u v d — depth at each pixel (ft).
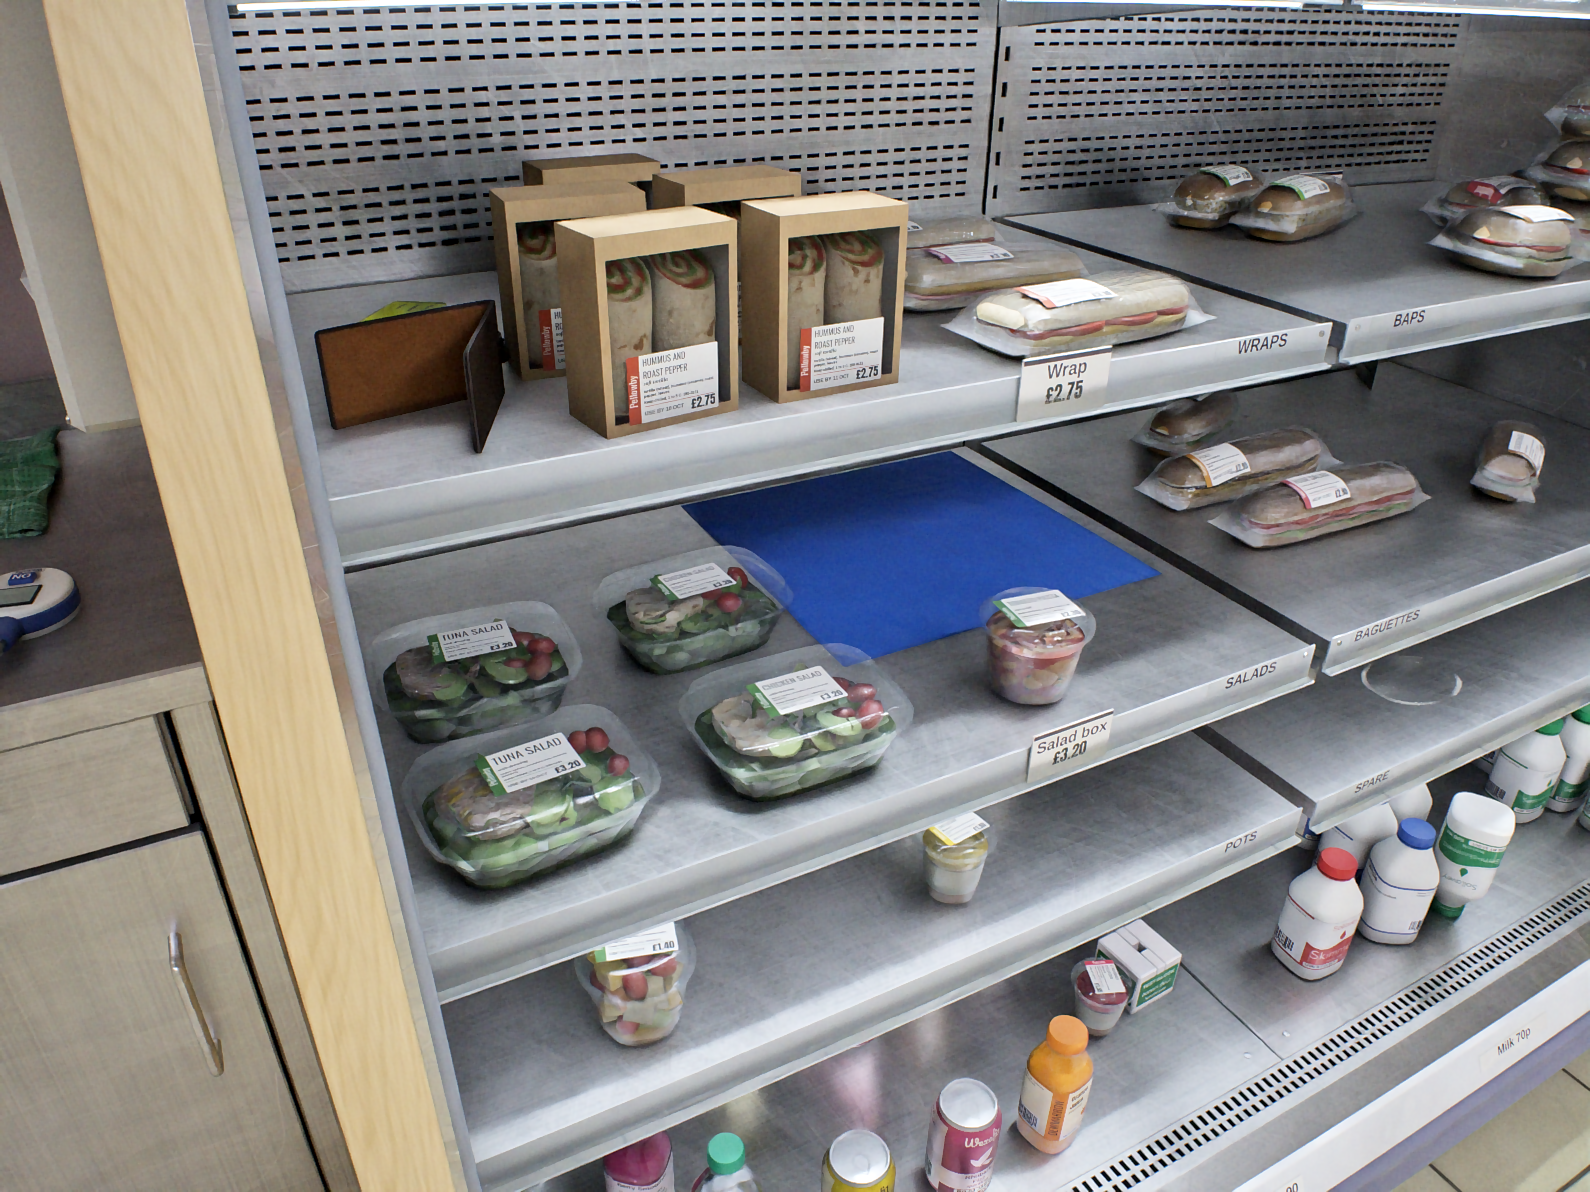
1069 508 4.329
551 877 2.570
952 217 3.727
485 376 2.340
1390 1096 3.811
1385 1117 3.787
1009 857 3.453
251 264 1.224
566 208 2.517
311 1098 3.466
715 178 2.737
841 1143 3.327
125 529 3.290
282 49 3.072
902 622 3.569
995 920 3.224
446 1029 2.869
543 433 2.371
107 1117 3.133
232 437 1.220
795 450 2.480
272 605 1.294
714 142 3.778
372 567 3.874
